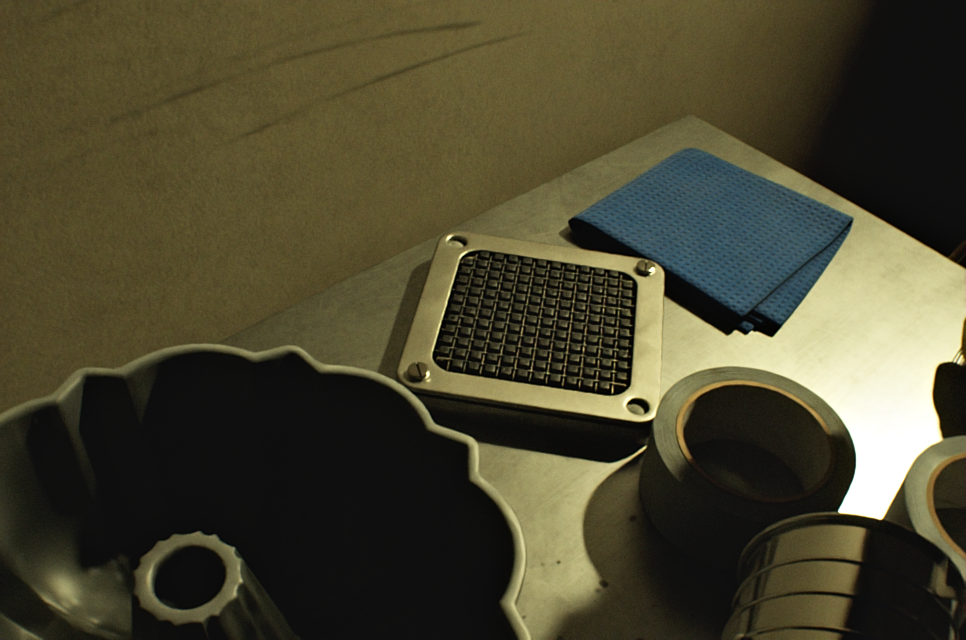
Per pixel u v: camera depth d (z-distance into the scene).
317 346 0.608
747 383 0.543
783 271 0.675
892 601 0.372
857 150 1.231
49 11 0.428
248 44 0.519
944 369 0.629
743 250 0.691
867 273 0.701
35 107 0.449
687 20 0.800
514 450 0.556
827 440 0.515
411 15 0.589
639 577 0.497
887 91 1.200
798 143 1.087
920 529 0.471
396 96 0.619
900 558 0.388
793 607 0.379
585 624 0.474
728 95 0.916
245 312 0.628
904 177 1.431
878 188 1.369
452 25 0.618
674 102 0.855
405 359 0.576
